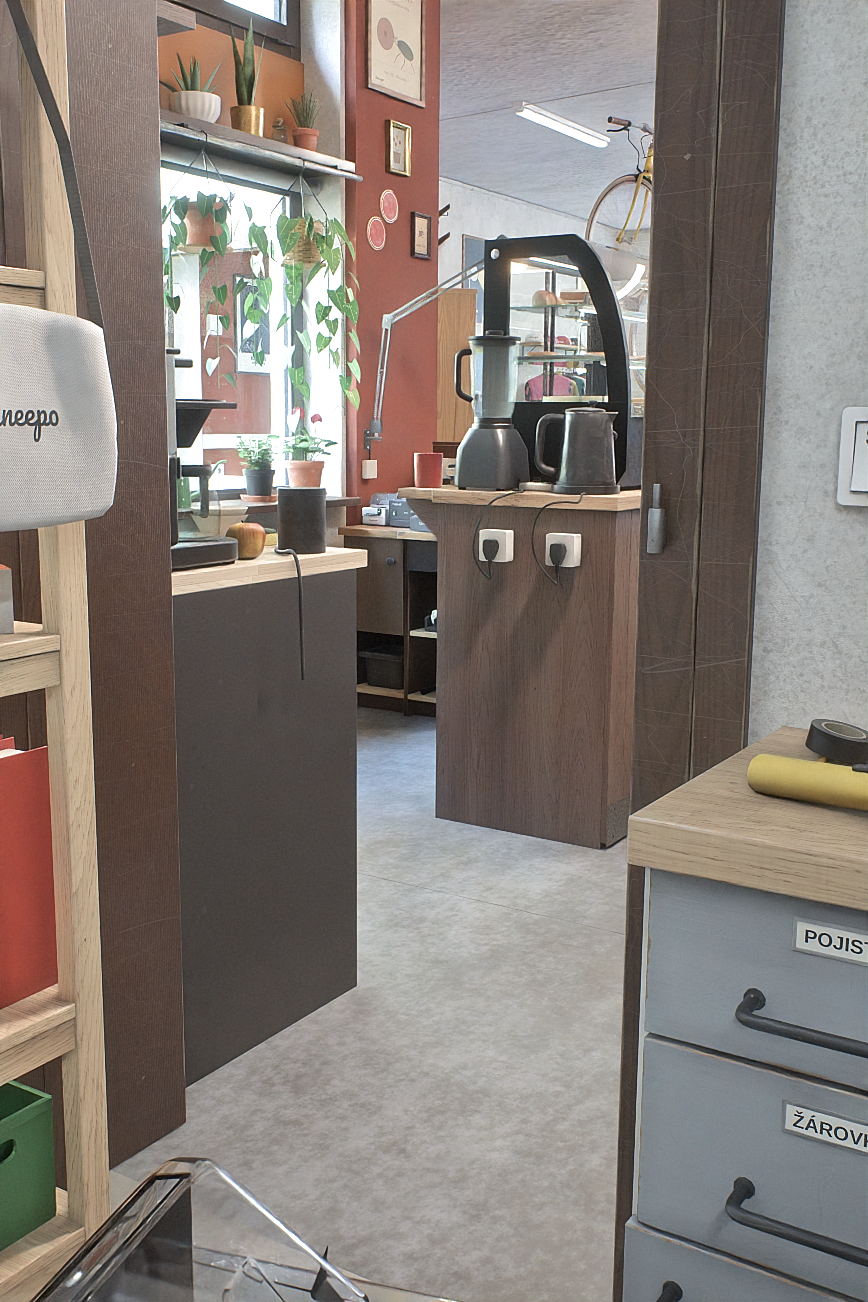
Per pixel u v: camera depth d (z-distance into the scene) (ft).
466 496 11.784
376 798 13.147
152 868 6.634
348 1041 8.002
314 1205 6.329
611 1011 8.442
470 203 35.001
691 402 3.862
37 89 4.855
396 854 11.457
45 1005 5.451
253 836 7.704
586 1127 7.051
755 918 2.921
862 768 2.987
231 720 7.433
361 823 12.328
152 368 6.285
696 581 3.939
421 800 13.092
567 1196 6.422
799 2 3.592
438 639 12.211
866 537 3.701
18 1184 5.528
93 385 4.942
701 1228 3.105
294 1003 8.212
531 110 26.057
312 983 8.353
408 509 16.586
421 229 17.630
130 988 6.588
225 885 7.535
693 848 2.915
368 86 16.302
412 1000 8.576
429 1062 7.750
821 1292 2.969
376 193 16.756
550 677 11.638
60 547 5.159
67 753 5.298
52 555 5.168
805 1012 2.890
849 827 2.919
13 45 5.436
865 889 2.722
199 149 14.915
